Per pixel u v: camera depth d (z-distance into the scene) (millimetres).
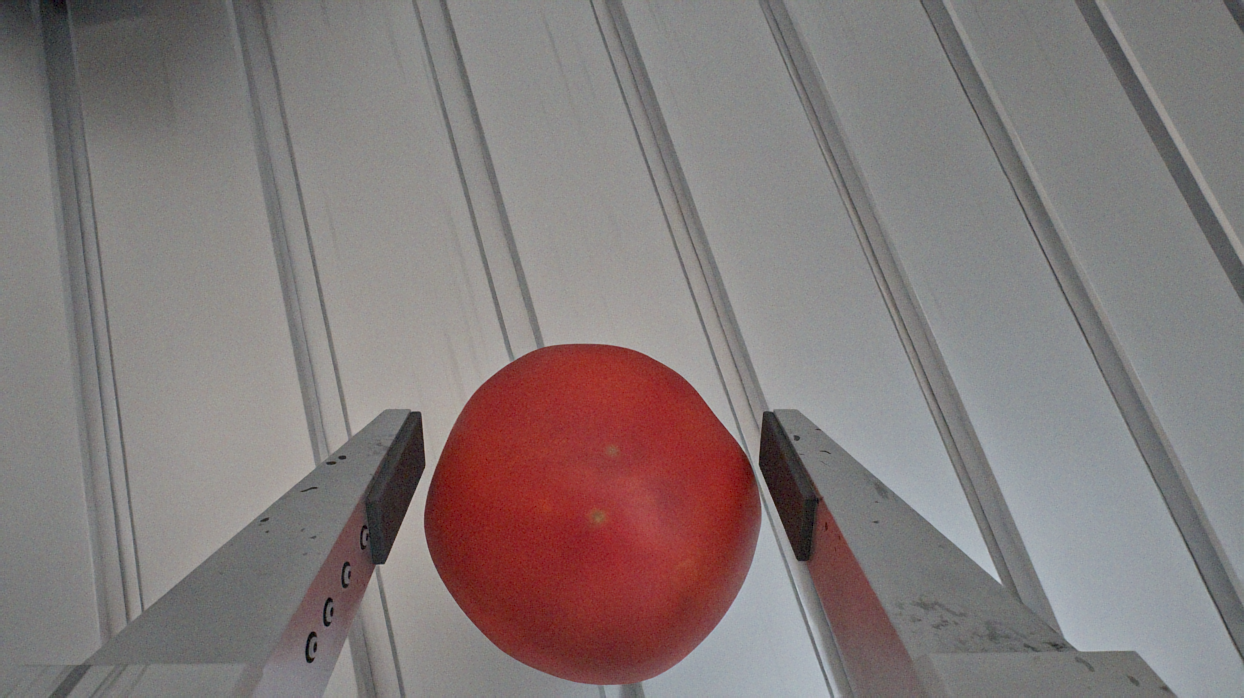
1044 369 241
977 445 233
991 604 94
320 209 237
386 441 134
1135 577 224
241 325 224
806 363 235
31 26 247
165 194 234
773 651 209
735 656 208
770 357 235
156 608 90
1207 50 286
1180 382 244
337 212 237
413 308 230
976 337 243
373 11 260
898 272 249
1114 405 240
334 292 229
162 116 242
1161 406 241
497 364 227
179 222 232
